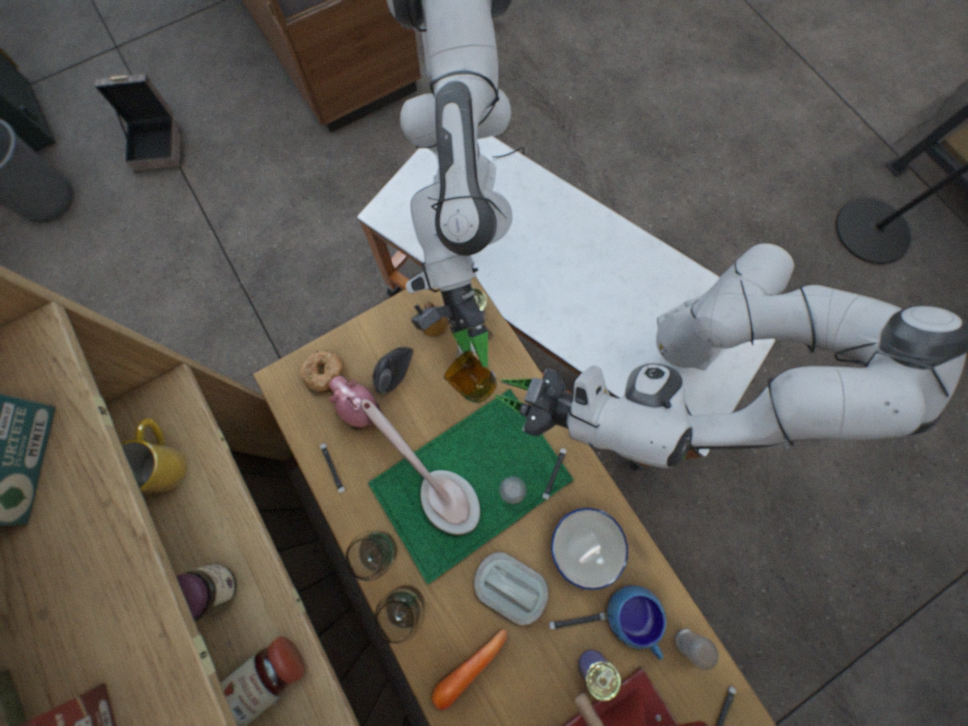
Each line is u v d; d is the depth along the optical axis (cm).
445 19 78.2
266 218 215.3
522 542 106.5
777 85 235.5
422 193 89.6
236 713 71.0
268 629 80.3
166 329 201.4
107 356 79.1
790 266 105.2
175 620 53.6
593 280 144.6
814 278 208.4
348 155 224.2
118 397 90.6
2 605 54.0
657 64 238.7
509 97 233.1
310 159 223.5
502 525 107.1
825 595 175.2
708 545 179.6
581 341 139.5
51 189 206.0
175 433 88.8
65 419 59.5
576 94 233.7
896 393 73.0
